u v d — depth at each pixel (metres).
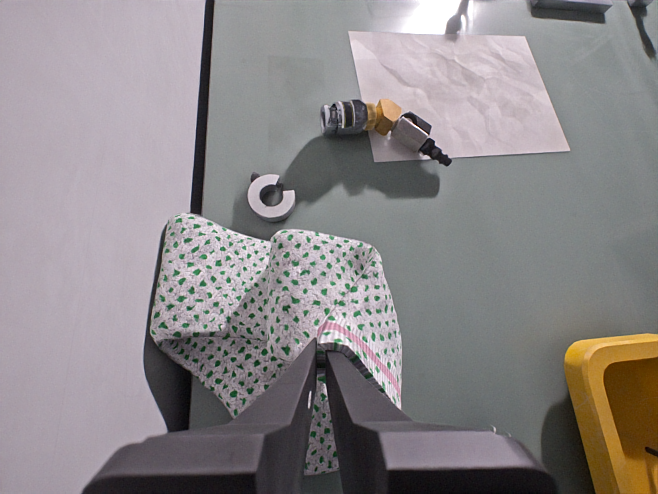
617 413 0.192
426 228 0.214
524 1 0.306
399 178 0.222
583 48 0.299
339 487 0.161
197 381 0.165
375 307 0.130
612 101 0.283
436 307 0.198
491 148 0.243
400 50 0.259
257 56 0.234
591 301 0.218
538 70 0.279
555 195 0.240
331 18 0.258
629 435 0.189
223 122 0.213
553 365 0.199
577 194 0.244
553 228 0.231
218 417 0.162
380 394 0.070
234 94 0.221
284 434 0.054
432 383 0.184
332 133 0.215
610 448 0.160
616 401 0.194
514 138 0.250
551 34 0.297
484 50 0.275
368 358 0.108
